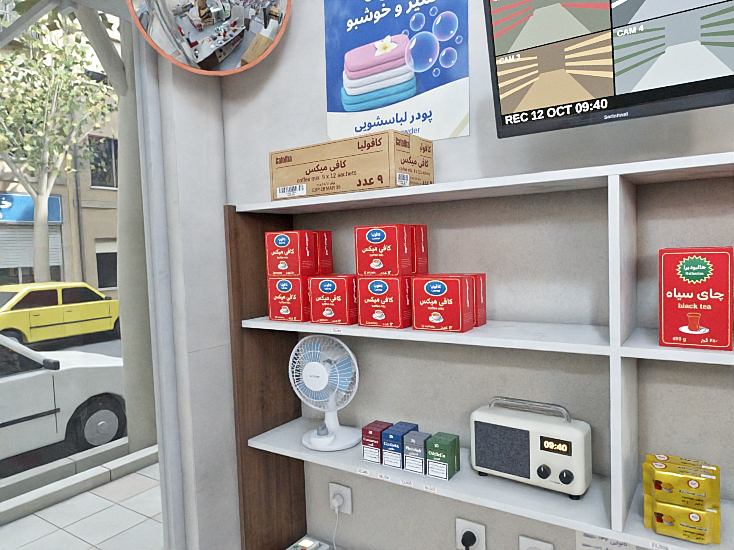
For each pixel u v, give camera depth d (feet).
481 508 4.564
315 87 5.294
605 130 3.843
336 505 5.310
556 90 3.309
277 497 5.347
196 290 5.772
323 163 4.321
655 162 2.965
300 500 5.642
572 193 3.968
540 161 4.116
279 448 4.779
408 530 5.001
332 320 4.473
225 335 6.113
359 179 4.123
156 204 5.615
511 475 3.848
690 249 2.987
